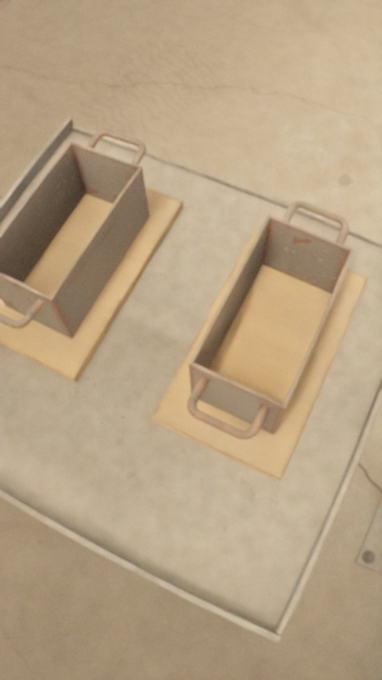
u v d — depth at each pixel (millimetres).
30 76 1992
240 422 678
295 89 1928
